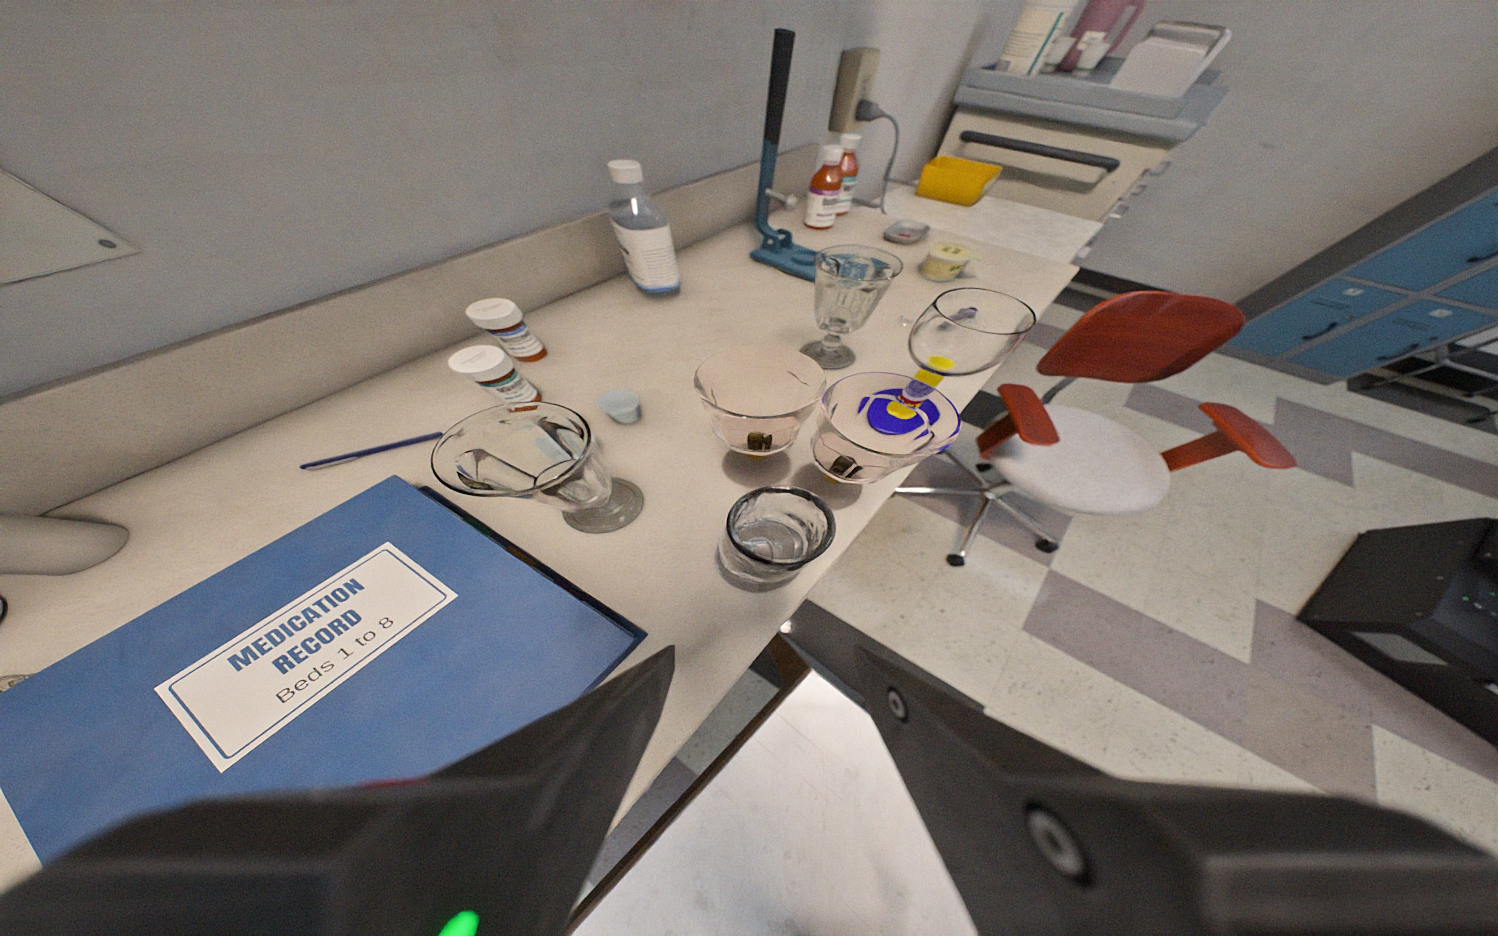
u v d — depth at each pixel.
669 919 0.242
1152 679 1.018
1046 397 1.008
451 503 0.332
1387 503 1.398
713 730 0.914
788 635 1.047
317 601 0.250
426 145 0.342
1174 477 1.430
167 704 0.215
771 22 0.497
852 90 0.650
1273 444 0.712
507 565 0.270
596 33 0.375
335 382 0.400
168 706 0.214
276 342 0.345
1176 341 0.786
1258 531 1.305
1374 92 1.331
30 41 0.205
